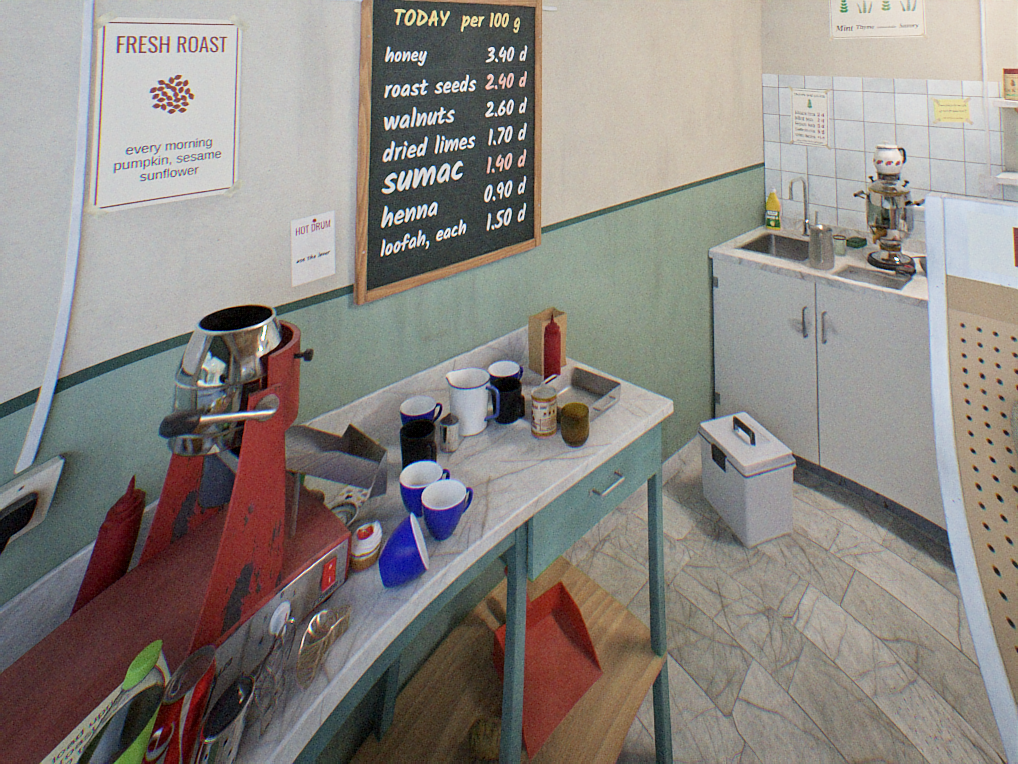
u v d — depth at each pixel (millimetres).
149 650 1117
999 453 1173
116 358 1475
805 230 3504
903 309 2721
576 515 1732
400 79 2011
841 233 3462
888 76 3366
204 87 1618
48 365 1396
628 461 1898
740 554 2554
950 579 2554
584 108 2650
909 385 2694
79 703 1228
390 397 1941
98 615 1336
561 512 1692
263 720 1237
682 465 3038
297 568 1323
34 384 1394
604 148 2732
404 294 2009
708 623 2301
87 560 1463
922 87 3253
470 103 2205
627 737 2044
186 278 1574
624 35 2867
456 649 2024
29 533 1419
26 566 1424
